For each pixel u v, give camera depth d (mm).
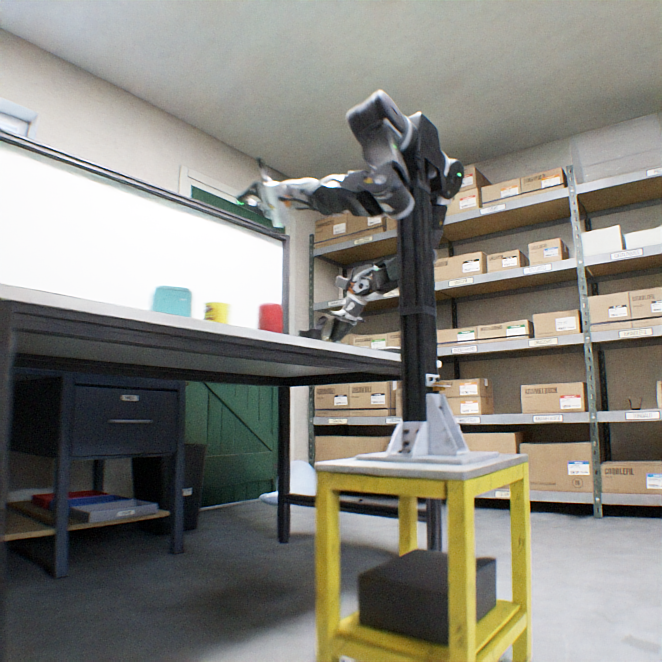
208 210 2121
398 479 893
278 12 2308
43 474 2271
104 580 1624
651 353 2905
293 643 1193
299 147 3566
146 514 1941
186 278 2032
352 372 2096
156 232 1943
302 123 3264
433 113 3150
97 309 888
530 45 2508
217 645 1171
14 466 2169
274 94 2951
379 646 890
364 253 4069
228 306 1380
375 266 1463
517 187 3083
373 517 2796
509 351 3375
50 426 1828
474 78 2796
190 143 3231
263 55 2609
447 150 3606
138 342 956
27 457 2222
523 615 1007
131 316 940
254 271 2333
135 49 2520
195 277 2067
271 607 1438
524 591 1032
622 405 2964
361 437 3530
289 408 2334
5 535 1501
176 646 1155
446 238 3725
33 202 1577
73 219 1682
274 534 2389
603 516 2573
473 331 3129
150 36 2432
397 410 3385
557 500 2681
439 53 2595
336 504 993
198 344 1066
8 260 1498
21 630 1172
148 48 2518
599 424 3028
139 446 1933
